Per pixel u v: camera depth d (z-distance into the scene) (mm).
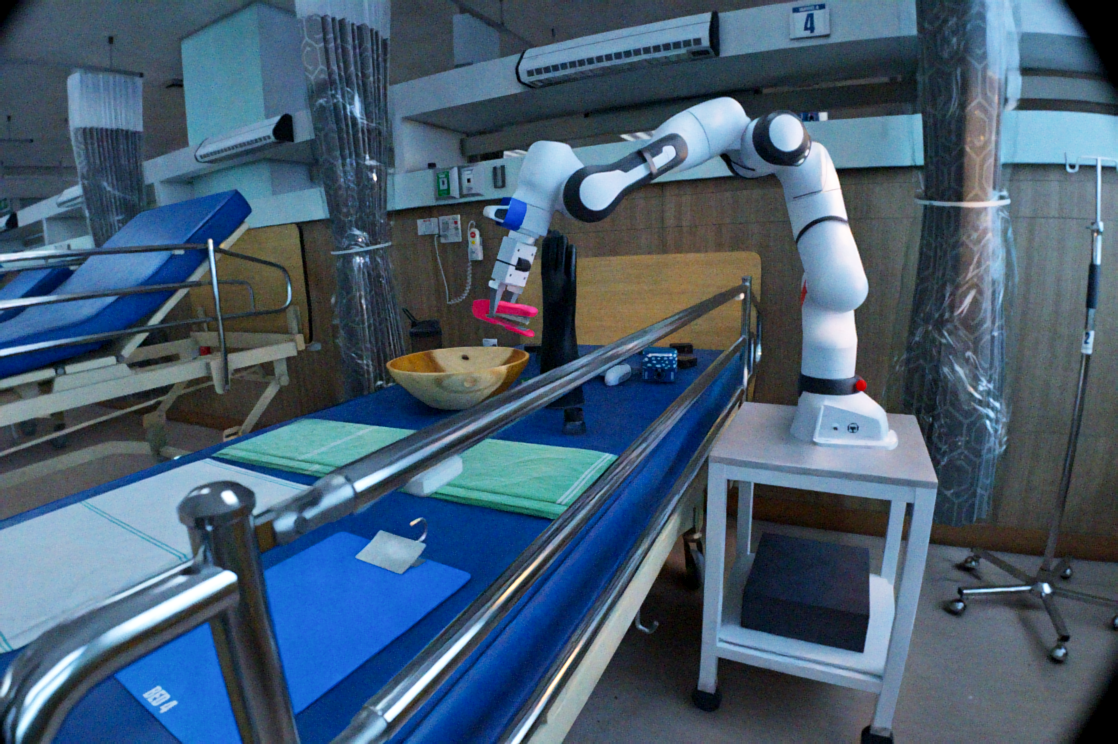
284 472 984
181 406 4070
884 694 1075
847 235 1097
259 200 3121
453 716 465
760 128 1028
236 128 3335
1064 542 1722
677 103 2483
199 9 3033
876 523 2024
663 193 2132
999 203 1289
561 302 1263
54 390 1696
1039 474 1733
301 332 2617
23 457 3382
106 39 3183
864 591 1209
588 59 1983
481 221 2527
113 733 402
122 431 3923
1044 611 1485
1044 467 1722
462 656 360
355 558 681
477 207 2521
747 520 1564
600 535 760
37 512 834
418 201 2614
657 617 1674
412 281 2785
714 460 1152
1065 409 1658
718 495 1164
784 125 1010
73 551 691
